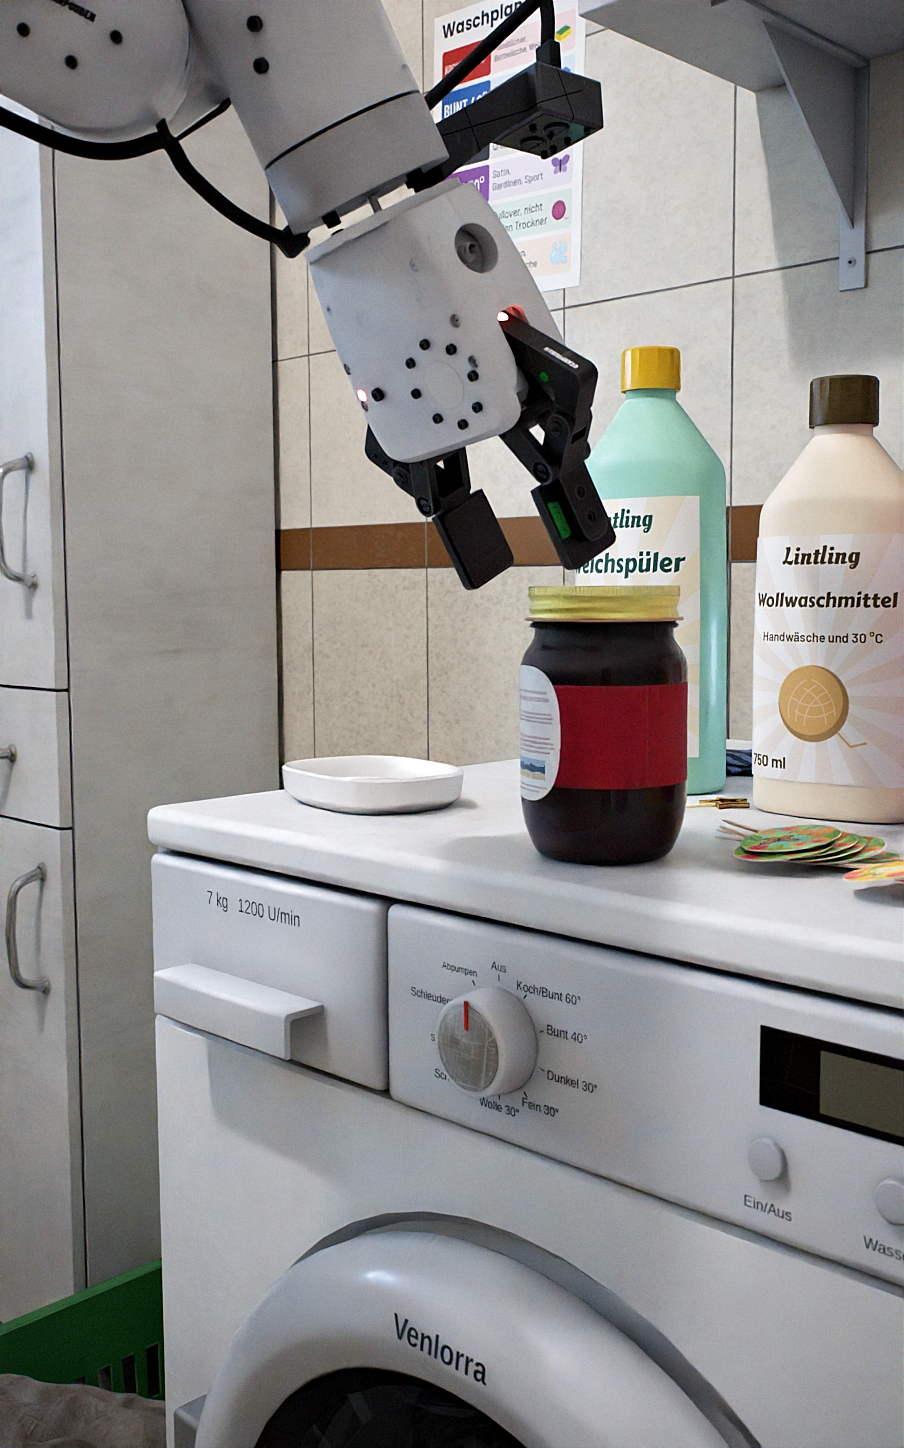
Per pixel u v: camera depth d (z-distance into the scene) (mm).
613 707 645
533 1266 669
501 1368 610
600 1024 613
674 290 1321
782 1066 550
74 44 516
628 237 1353
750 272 1263
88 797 1577
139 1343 1549
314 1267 718
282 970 769
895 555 761
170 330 1617
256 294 1699
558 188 1408
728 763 988
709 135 1283
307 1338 702
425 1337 638
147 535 1611
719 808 830
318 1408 735
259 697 1737
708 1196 579
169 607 1638
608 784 649
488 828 770
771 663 806
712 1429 579
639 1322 625
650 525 880
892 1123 518
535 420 623
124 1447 1295
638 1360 598
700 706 881
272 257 1727
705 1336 590
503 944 651
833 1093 534
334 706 1702
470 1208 684
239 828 790
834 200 1201
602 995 612
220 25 575
